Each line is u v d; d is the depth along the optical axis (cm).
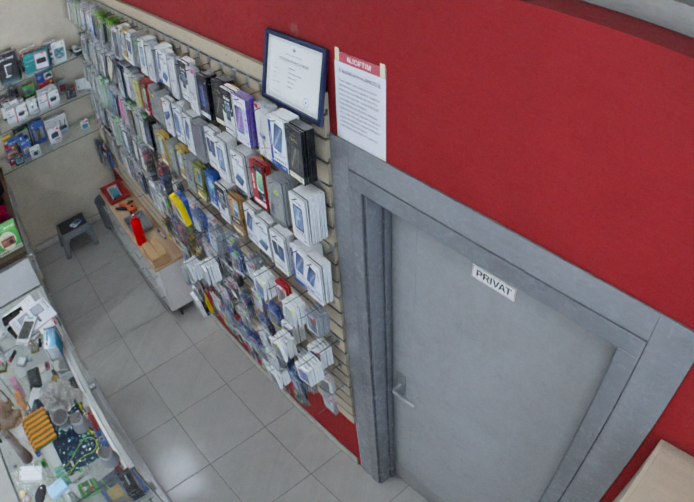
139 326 367.5
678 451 116.9
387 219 178.8
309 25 151.9
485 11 108.7
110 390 315.3
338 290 203.5
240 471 281.8
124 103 299.4
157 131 261.9
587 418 136.3
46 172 403.7
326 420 296.2
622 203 104.9
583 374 147.0
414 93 133.8
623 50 91.1
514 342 162.8
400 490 281.2
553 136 110.4
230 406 320.5
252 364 351.0
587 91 100.2
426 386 213.6
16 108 334.7
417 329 198.9
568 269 121.3
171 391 323.7
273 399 328.9
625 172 101.5
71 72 388.7
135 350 348.0
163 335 363.3
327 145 168.0
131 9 255.4
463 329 178.6
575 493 155.9
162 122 248.5
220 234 240.1
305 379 217.3
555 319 146.3
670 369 110.5
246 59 181.9
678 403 113.1
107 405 291.1
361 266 184.7
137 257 397.2
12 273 278.0
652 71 88.8
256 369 347.8
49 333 222.6
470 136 126.8
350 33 140.9
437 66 124.7
